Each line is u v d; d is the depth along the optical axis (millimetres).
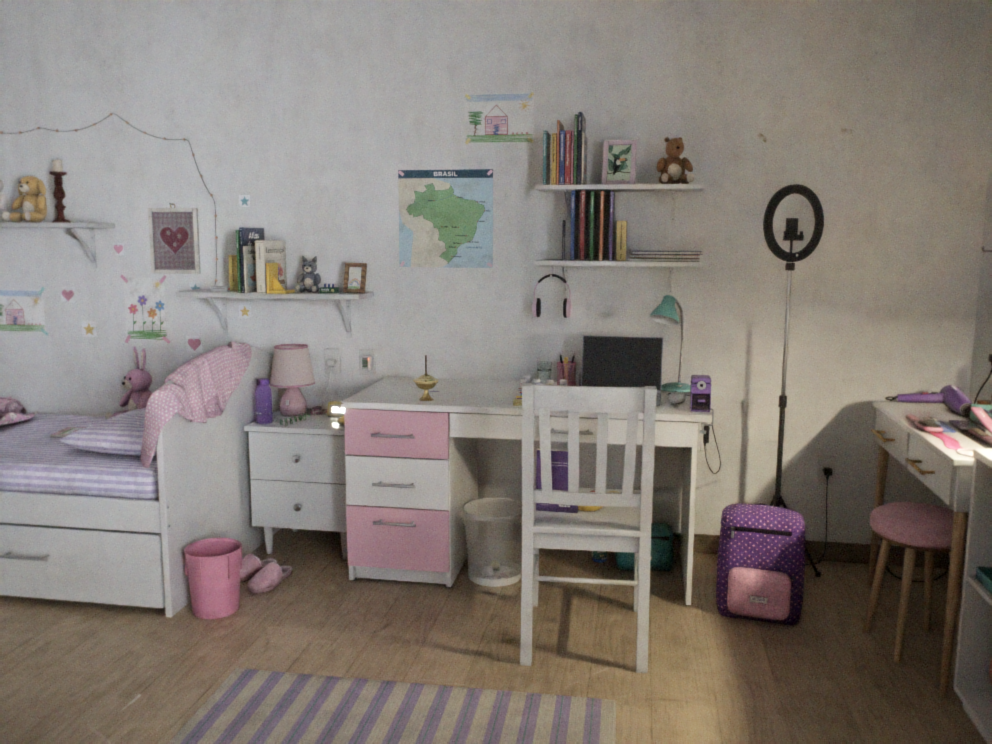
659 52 3477
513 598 3267
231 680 2649
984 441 2646
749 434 3639
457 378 3821
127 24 3841
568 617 3106
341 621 3068
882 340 3493
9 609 3156
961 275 3407
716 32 3430
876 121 3378
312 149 3781
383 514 3320
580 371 3722
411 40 3639
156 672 2707
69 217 4027
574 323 3696
